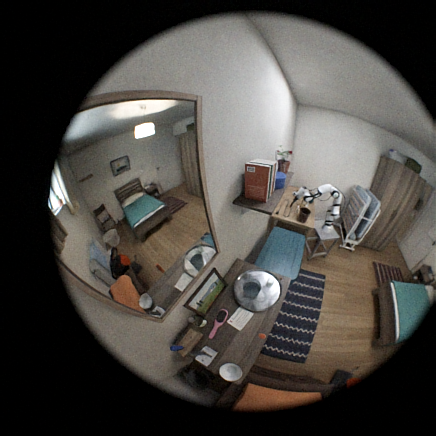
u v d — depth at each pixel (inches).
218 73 8.75
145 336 6.86
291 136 68.93
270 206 24.14
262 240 68.81
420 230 38.66
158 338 9.17
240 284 29.73
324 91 32.66
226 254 29.71
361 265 62.06
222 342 15.66
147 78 3.18
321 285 55.68
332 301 45.95
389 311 19.92
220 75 9.22
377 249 67.84
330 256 73.36
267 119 28.17
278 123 37.78
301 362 20.79
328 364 16.07
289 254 45.83
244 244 40.85
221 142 16.42
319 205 101.46
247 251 46.83
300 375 14.34
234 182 23.93
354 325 29.43
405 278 36.83
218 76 9.11
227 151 18.59
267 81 19.69
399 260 53.69
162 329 10.62
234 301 25.43
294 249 47.90
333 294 49.49
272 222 67.31
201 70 6.72
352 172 72.11
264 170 21.53
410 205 37.31
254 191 24.94
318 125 66.47
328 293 50.75
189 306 17.01
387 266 53.57
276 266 41.36
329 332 31.17
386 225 55.90
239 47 7.26
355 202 69.83
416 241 41.64
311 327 35.85
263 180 22.73
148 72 2.80
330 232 64.06
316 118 63.91
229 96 13.00
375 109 24.76
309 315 41.78
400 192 40.34
